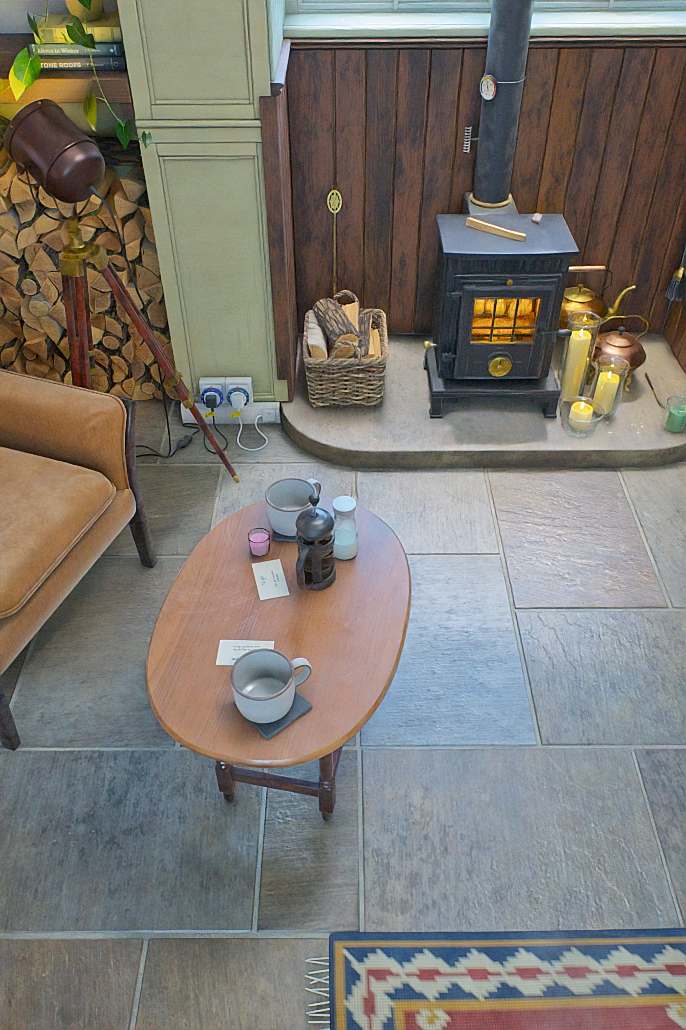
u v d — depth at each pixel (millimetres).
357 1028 1523
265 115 2210
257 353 2725
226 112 2218
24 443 2123
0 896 1707
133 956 1621
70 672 2115
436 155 2726
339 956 1613
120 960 1616
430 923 1663
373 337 2845
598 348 2806
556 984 1575
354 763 1923
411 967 1598
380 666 1515
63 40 2179
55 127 1875
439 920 1667
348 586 1658
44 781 1894
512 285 2503
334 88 2604
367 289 3044
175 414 2918
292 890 1712
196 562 1709
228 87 2188
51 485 1972
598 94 2602
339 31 2472
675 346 3034
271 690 1461
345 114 2641
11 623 1831
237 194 2376
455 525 2500
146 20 2084
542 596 2292
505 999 1556
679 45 2499
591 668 2114
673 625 2215
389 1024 1527
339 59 2536
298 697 1459
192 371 2763
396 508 2556
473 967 1597
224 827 1811
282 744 1399
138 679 2098
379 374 2722
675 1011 1540
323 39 2485
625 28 2467
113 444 2062
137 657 2148
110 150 2541
